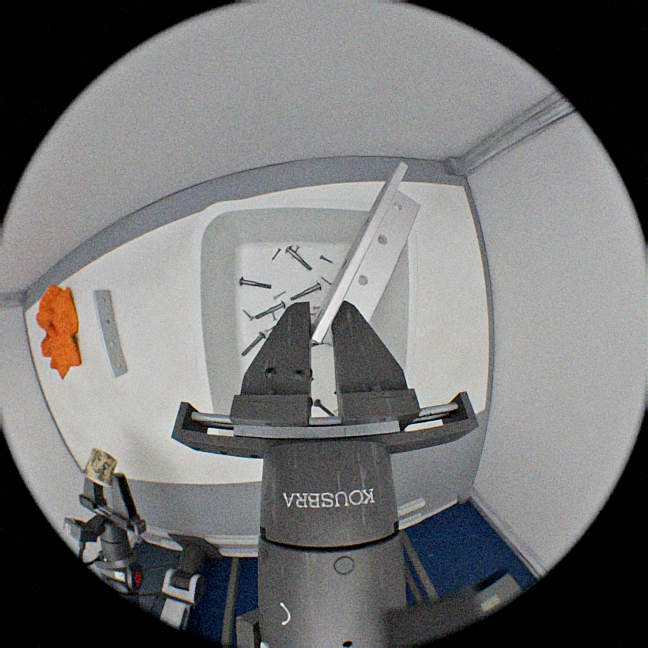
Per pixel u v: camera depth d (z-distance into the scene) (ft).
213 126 0.524
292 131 0.683
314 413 1.104
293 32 0.207
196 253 0.699
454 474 1.364
